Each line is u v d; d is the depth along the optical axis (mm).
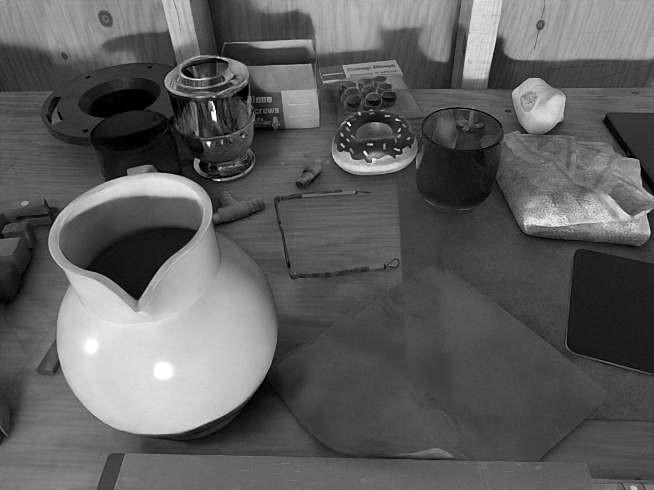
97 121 603
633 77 846
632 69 837
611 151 584
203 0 777
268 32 830
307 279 494
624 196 527
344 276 495
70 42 859
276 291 485
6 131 701
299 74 632
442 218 546
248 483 305
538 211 502
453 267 496
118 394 307
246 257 362
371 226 543
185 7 723
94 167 635
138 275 417
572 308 448
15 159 653
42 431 395
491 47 735
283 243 503
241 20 819
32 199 552
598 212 480
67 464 376
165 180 334
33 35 854
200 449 381
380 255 513
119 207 342
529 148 599
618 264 478
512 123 670
